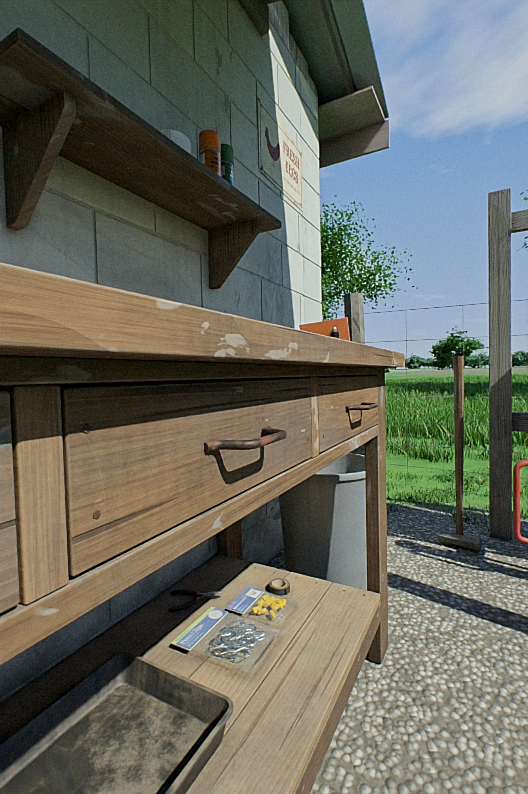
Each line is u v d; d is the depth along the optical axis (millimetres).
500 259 1805
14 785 575
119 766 600
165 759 609
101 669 738
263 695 731
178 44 1189
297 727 663
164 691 719
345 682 789
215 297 1342
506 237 1790
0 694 744
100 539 285
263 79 1644
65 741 644
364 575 1317
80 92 660
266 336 403
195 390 380
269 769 593
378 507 1055
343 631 908
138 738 646
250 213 1165
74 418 267
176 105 1176
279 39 1777
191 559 1228
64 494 261
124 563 304
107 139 790
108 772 591
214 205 1105
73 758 614
